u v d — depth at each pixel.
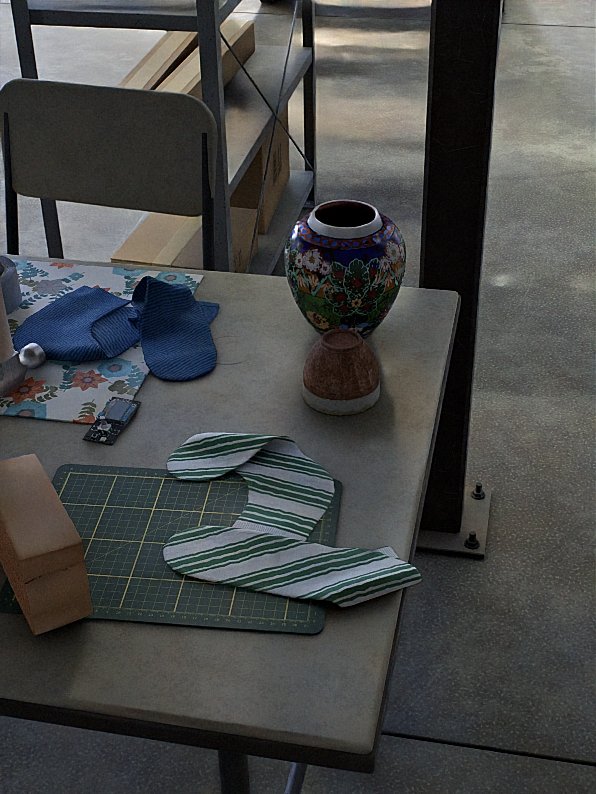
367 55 4.681
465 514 2.296
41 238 3.371
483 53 1.736
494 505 2.336
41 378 1.380
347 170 3.732
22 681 0.993
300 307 1.408
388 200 3.539
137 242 2.846
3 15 5.251
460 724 1.882
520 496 2.358
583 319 2.932
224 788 1.104
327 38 4.875
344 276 1.338
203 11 2.262
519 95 4.269
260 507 1.171
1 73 4.588
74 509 1.178
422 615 2.086
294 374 1.381
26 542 0.988
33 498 1.038
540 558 2.204
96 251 3.295
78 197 1.981
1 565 1.114
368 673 0.993
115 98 1.891
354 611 1.054
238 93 2.978
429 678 1.964
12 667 1.006
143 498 1.190
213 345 1.430
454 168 1.844
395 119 4.093
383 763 1.821
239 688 0.982
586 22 4.993
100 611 1.057
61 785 1.799
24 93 1.937
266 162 3.070
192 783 1.797
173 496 1.192
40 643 1.029
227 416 1.312
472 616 2.082
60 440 1.280
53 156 1.966
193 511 1.172
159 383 1.371
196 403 1.335
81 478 1.220
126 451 1.261
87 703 0.972
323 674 0.993
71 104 1.919
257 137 2.729
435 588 2.143
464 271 1.940
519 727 1.874
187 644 1.025
